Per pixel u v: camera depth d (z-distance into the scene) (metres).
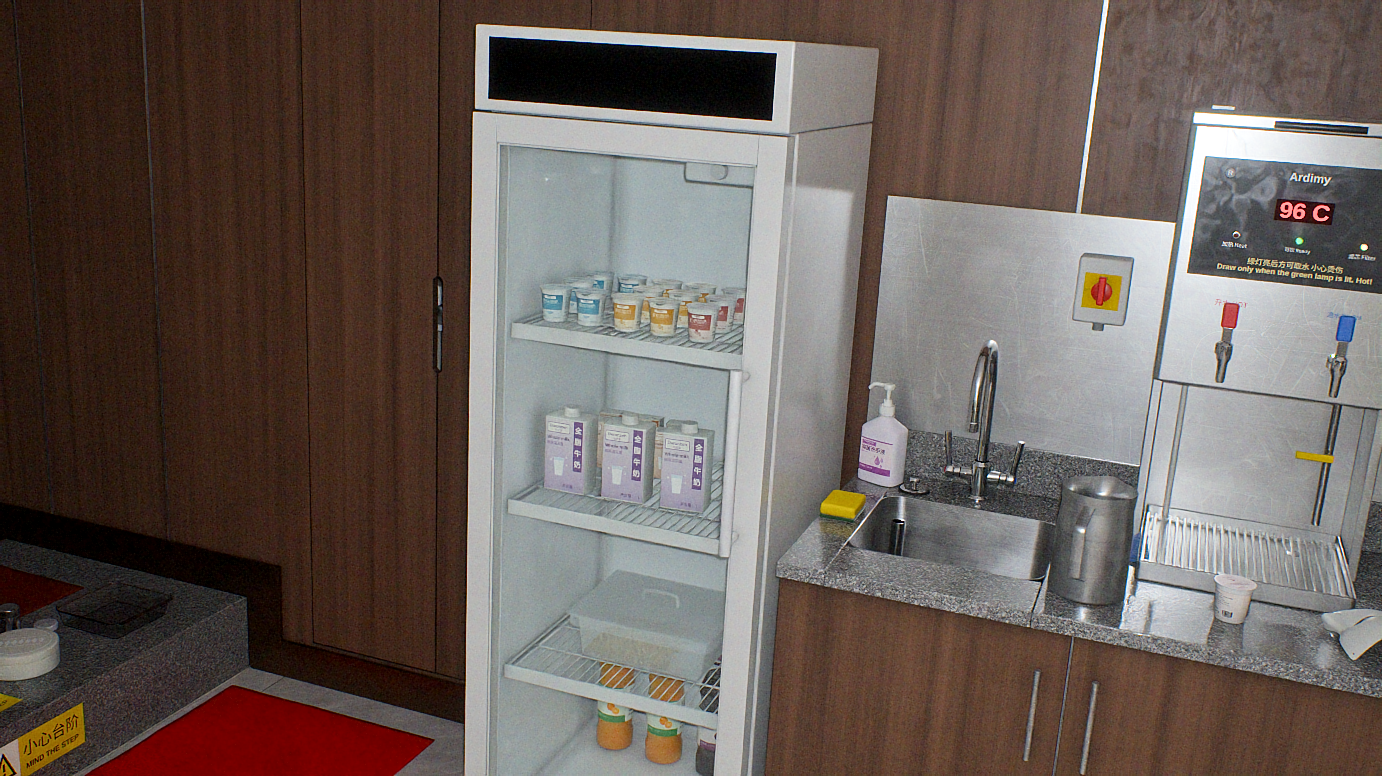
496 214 2.404
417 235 3.212
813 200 2.371
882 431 2.752
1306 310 2.242
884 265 2.793
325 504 3.502
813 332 2.504
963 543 2.690
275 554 3.605
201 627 3.499
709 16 2.822
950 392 2.801
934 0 2.644
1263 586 2.273
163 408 3.635
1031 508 2.692
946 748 2.324
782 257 2.240
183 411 3.612
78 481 3.818
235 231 3.411
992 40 2.620
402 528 3.426
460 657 3.450
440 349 4.091
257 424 3.527
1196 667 2.130
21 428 3.855
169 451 3.663
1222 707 2.129
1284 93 2.451
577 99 2.294
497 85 2.345
